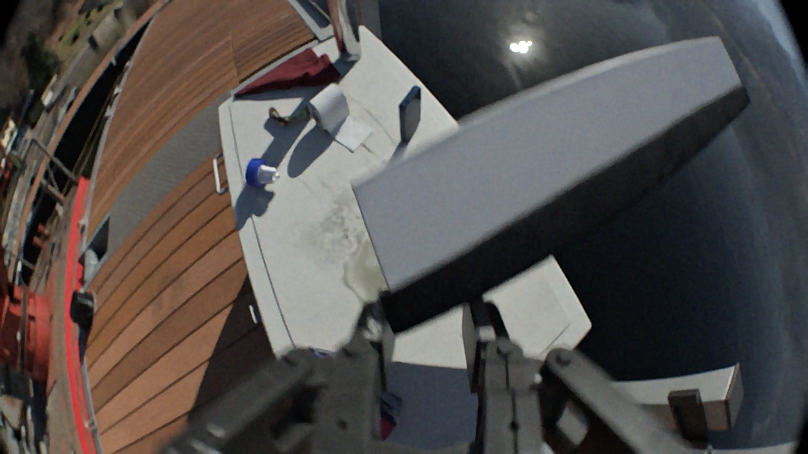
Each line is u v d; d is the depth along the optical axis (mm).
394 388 396
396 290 92
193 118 1464
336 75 621
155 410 841
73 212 1383
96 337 950
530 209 87
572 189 81
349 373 71
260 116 607
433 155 94
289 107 607
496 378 65
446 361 406
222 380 914
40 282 1127
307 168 538
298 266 469
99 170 1504
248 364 939
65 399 726
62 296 1054
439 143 94
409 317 91
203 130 1400
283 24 1783
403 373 403
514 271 84
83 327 927
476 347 83
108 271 1110
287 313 441
